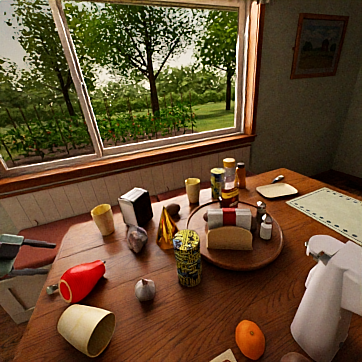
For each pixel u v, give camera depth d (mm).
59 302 490
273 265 533
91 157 1420
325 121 2136
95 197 1427
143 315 441
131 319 435
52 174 1244
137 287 467
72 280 455
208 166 1722
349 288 267
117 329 418
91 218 1352
